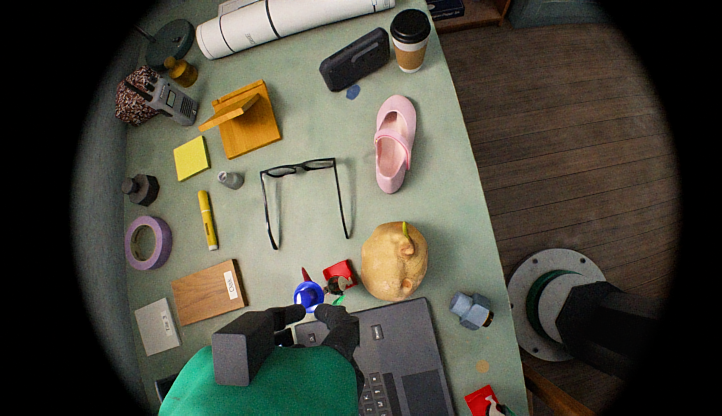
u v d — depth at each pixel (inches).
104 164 21.14
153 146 21.89
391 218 18.39
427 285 17.45
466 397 15.91
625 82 47.01
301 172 19.69
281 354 4.64
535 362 42.09
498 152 48.16
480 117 49.53
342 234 18.63
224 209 20.02
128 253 19.53
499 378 16.03
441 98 19.26
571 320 36.95
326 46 21.13
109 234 20.79
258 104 20.07
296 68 21.14
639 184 44.00
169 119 22.09
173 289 19.01
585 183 45.40
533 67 49.78
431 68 19.72
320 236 18.80
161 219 20.56
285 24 19.86
